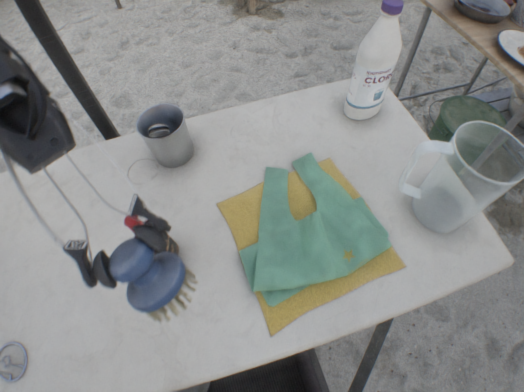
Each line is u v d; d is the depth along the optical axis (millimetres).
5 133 235
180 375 470
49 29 558
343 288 529
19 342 499
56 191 672
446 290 517
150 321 517
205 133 738
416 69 1938
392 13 514
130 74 2057
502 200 1403
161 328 510
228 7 2466
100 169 698
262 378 937
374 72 608
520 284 1187
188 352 488
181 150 652
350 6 2394
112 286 275
